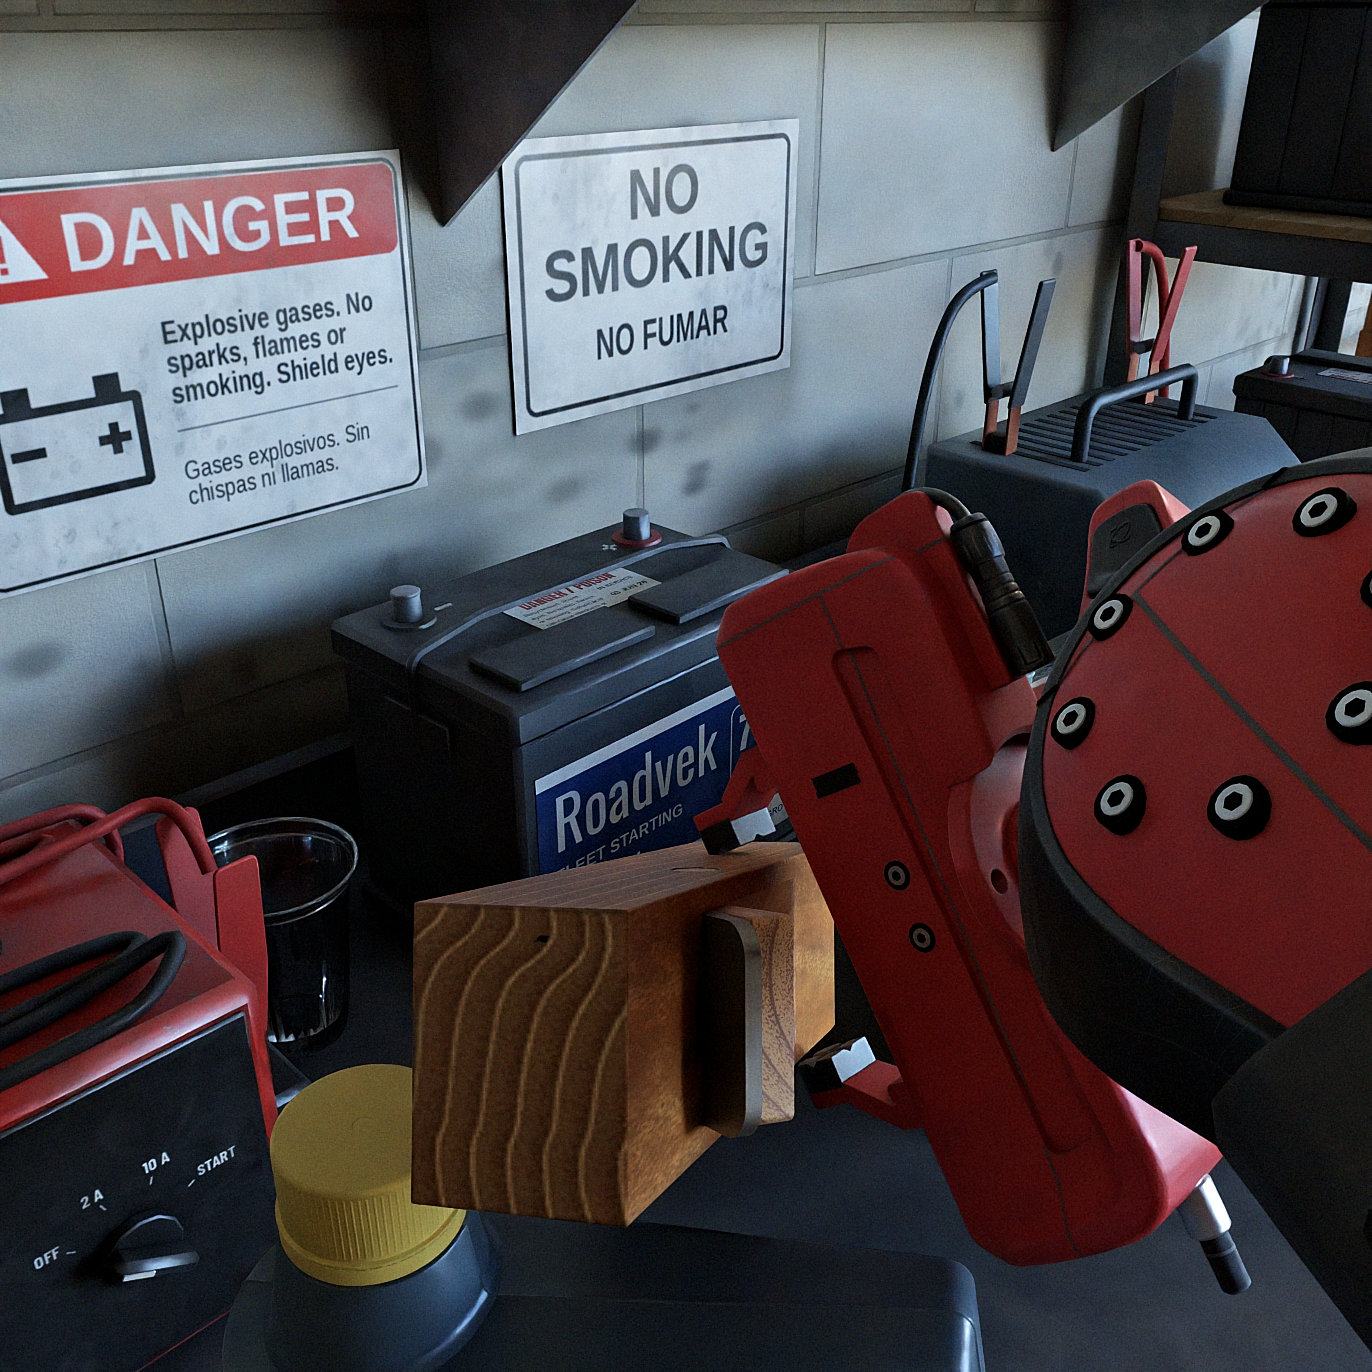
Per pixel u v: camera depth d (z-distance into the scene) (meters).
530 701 0.720
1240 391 1.527
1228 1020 0.147
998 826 0.350
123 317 0.766
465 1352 0.335
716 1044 0.326
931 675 0.353
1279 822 0.147
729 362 1.127
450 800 0.789
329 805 0.934
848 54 1.113
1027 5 1.259
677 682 0.807
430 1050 0.294
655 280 1.040
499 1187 0.288
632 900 0.300
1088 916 0.167
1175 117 1.510
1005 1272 0.640
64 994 0.529
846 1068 0.415
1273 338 1.886
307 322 0.847
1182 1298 0.627
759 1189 0.684
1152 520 0.346
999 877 0.345
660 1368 0.320
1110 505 0.366
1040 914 0.180
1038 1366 0.596
